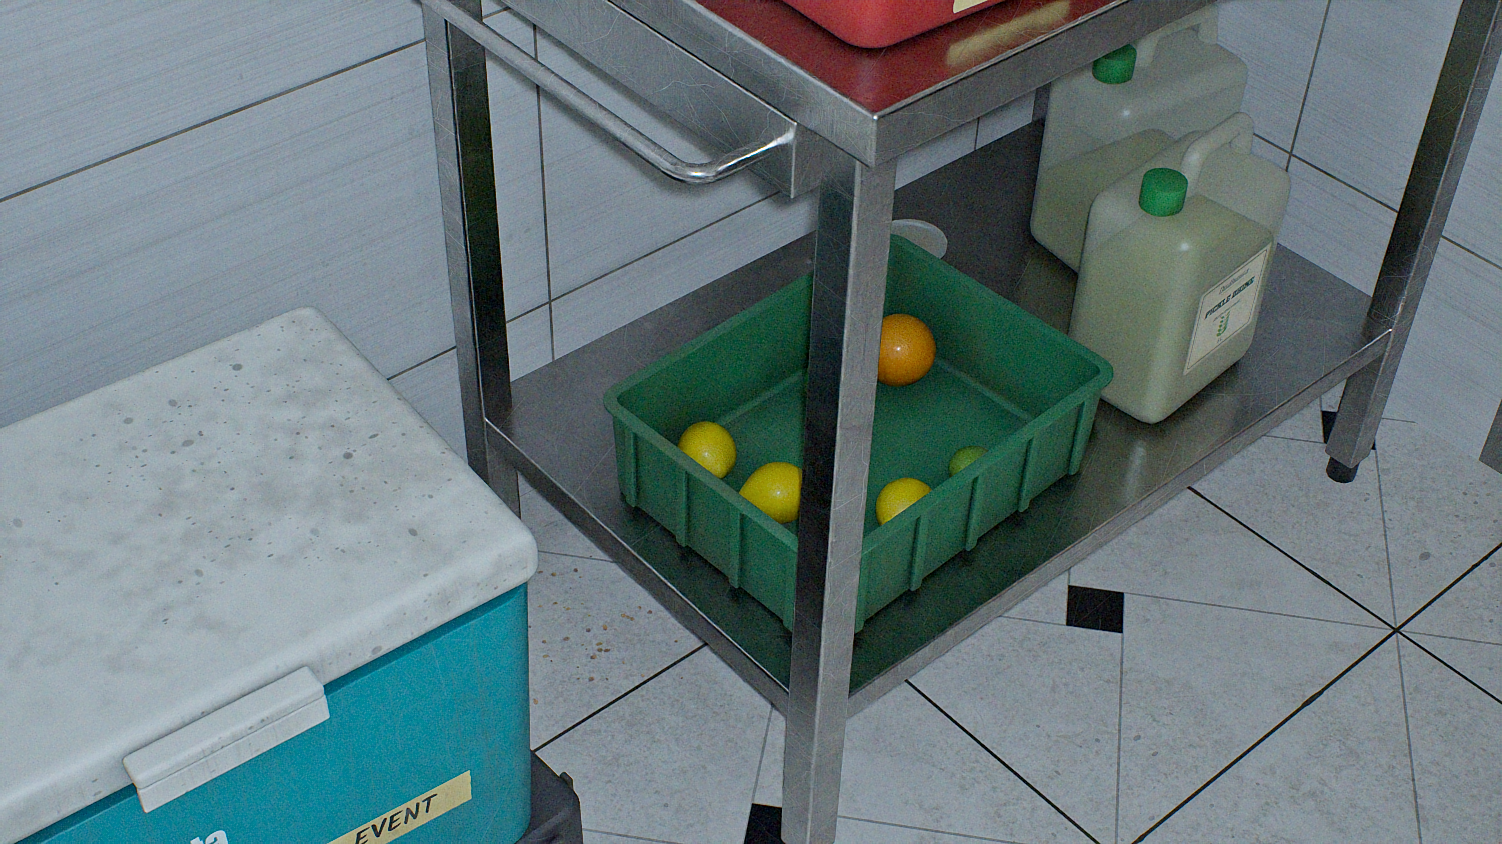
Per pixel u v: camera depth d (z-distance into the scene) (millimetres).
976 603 1705
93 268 1582
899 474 1817
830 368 1350
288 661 1138
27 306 1558
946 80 1181
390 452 1272
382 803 1274
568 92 1287
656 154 1234
